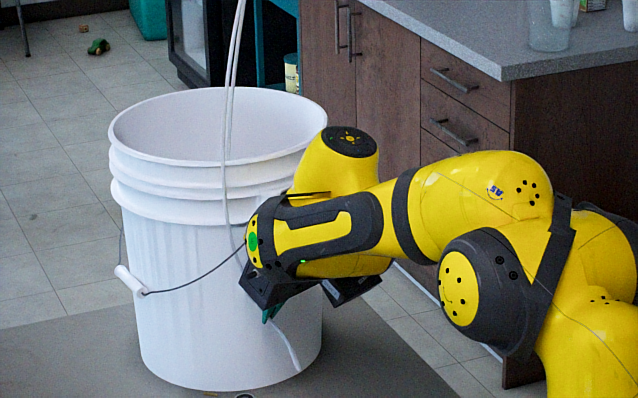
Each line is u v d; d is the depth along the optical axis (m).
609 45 3.419
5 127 5.601
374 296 4.162
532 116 3.367
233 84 1.799
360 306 2.156
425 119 3.812
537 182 1.317
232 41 1.685
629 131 3.504
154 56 6.438
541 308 1.200
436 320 4.014
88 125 5.597
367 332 2.078
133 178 1.844
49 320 2.134
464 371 3.744
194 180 1.793
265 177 1.807
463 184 1.325
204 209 1.809
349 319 2.117
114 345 2.057
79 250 4.504
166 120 2.035
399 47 3.886
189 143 2.067
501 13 3.702
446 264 1.248
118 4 7.187
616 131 3.487
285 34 5.537
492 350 3.822
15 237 4.609
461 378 3.710
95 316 2.143
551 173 3.452
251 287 1.771
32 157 5.284
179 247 1.842
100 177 5.080
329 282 1.701
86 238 4.589
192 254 1.841
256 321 1.891
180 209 1.816
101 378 1.969
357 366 1.986
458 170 1.344
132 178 1.846
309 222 1.498
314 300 1.963
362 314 2.131
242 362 1.912
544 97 3.361
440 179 1.362
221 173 1.744
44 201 4.885
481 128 3.515
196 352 1.908
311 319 1.966
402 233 1.408
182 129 2.054
